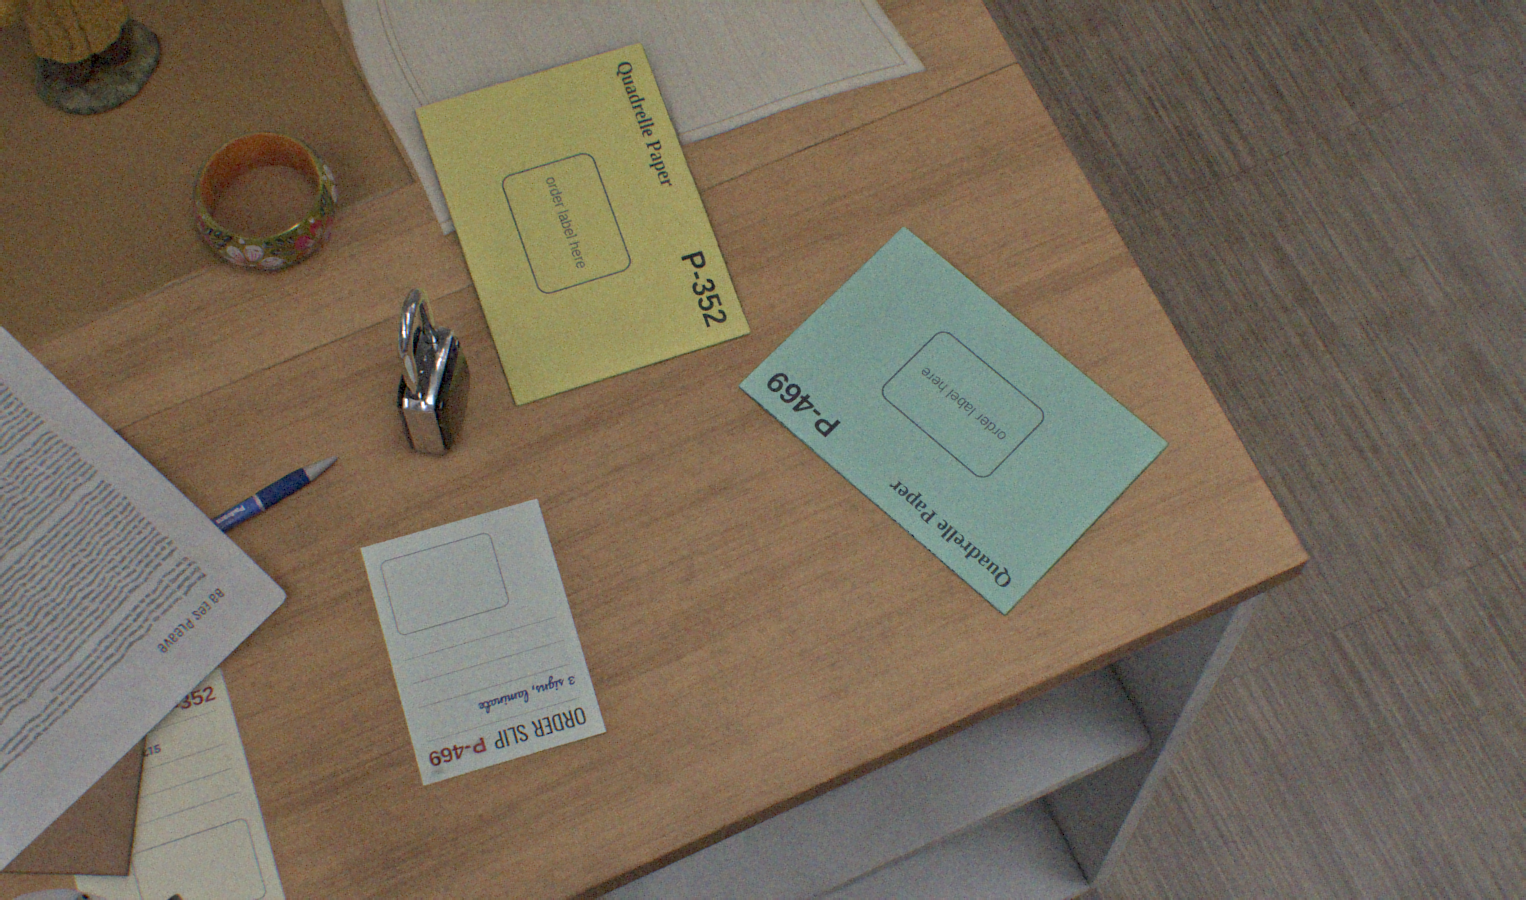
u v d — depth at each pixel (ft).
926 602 4.526
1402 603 7.683
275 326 4.716
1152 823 7.410
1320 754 7.498
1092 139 8.285
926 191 4.845
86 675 4.428
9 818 4.334
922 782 5.754
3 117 4.877
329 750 4.406
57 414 4.631
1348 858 7.379
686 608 4.515
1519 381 7.973
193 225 4.794
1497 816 7.433
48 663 4.439
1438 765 7.490
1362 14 8.483
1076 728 5.808
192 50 4.940
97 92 4.868
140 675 4.423
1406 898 7.336
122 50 4.858
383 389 4.670
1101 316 4.749
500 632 4.490
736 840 5.696
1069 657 4.490
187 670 4.429
